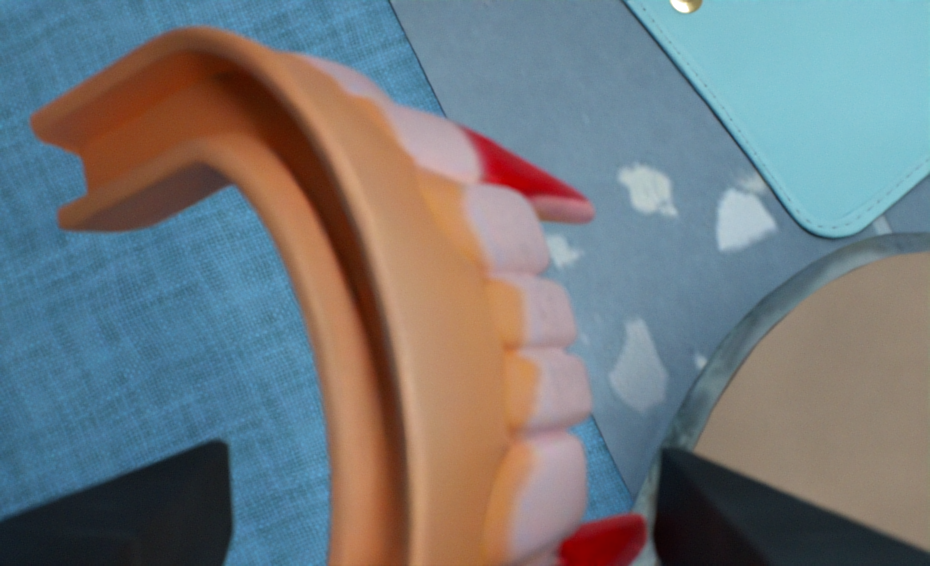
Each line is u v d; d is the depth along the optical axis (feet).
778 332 0.758
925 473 0.739
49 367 0.913
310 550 0.905
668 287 0.944
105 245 0.928
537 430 0.432
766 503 0.408
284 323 0.927
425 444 0.387
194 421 0.913
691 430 0.776
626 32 0.971
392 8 0.966
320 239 0.430
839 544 0.373
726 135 0.964
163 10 0.956
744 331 0.784
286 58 0.433
